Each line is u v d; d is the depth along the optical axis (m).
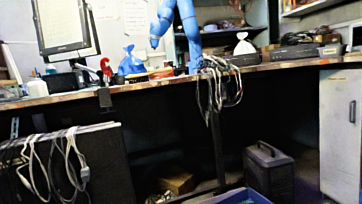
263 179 1.035
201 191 1.157
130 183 0.850
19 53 1.533
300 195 1.272
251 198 1.023
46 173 0.733
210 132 2.130
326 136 1.102
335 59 0.920
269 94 2.202
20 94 1.206
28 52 1.549
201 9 1.904
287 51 1.299
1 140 1.201
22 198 0.734
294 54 1.275
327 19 1.522
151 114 1.910
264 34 1.829
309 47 1.212
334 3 1.424
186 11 1.072
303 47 1.233
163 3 1.177
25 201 0.738
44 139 0.736
